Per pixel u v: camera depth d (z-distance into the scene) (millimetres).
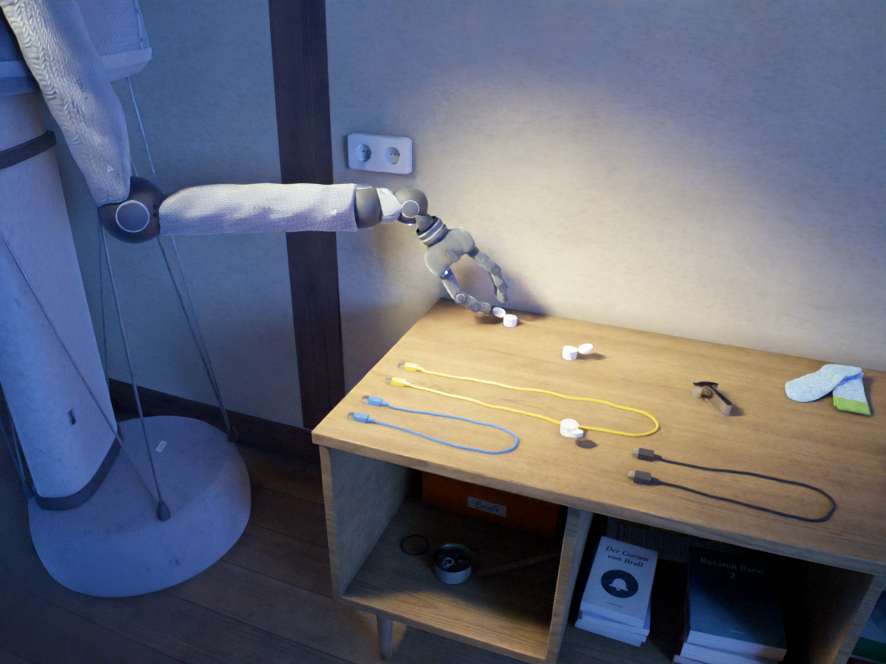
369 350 1711
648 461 1007
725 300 1340
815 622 1042
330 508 1152
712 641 1073
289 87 1483
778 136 1181
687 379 1239
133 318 1978
